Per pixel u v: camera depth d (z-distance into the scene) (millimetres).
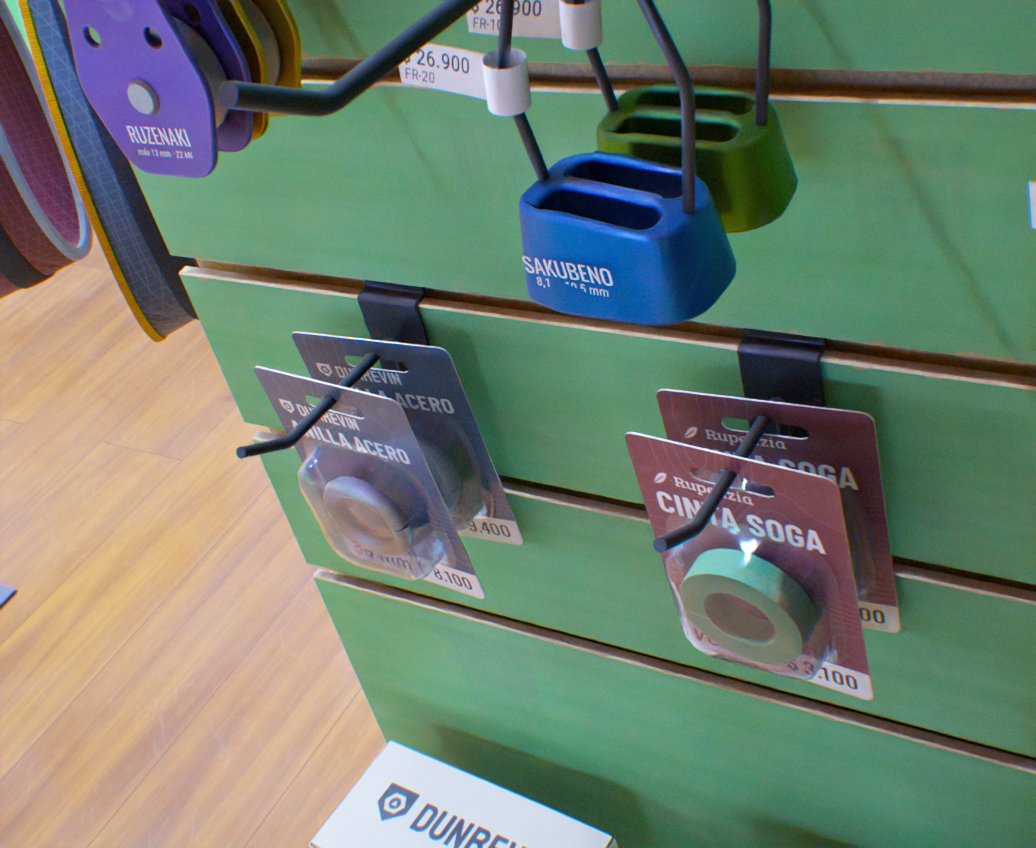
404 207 527
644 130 394
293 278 610
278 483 703
